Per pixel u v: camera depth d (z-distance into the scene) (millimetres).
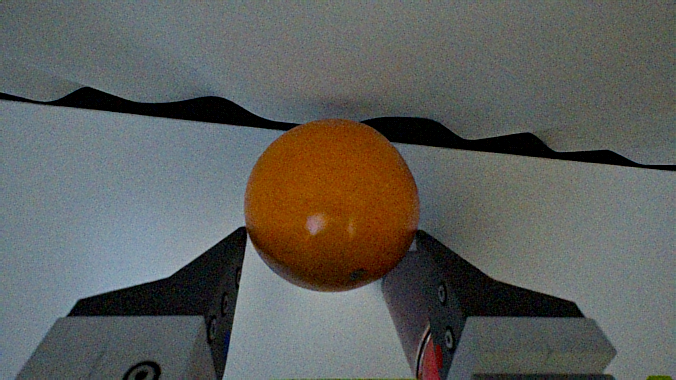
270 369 339
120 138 311
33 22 145
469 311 117
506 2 89
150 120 313
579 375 111
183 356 97
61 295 314
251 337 335
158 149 315
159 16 107
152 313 110
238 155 323
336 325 344
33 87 271
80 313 109
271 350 338
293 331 340
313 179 137
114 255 317
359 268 150
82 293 316
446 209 349
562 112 203
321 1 79
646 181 372
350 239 138
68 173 308
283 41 106
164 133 315
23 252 308
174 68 227
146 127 313
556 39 127
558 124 222
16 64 237
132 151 313
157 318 106
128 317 106
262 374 339
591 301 373
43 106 303
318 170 138
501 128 271
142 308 112
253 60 129
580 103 185
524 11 100
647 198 373
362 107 230
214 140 320
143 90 264
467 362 112
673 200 377
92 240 314
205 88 285
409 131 1058
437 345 139
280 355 340
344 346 346
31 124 303
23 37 156
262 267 332
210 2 84
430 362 211
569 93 182
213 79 208
